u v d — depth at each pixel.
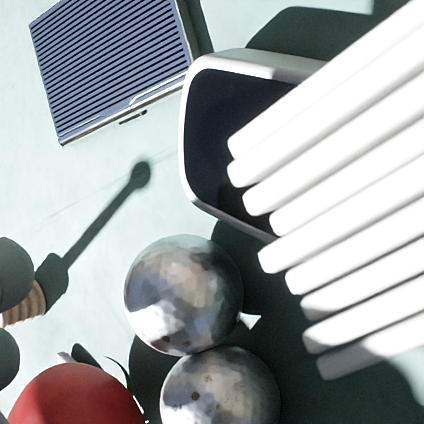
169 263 0.290
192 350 0.296
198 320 0.288
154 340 0.295
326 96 0.117
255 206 0.134
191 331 0.289
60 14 0.353
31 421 0.330
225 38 0.297
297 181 0.127
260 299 0.310
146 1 0.313
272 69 0.254
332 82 0.120
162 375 0.363
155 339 0.294
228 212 0.281
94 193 0.372
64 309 0.410
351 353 0.125
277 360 0.310
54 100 0.369
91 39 0.341
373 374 0.279
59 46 0.358
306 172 0.125
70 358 0.406
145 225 0.350
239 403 0.285
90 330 0.397
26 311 0.413
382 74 0.109
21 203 0.419
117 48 0.330
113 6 0.327
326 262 0.125
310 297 0.132
